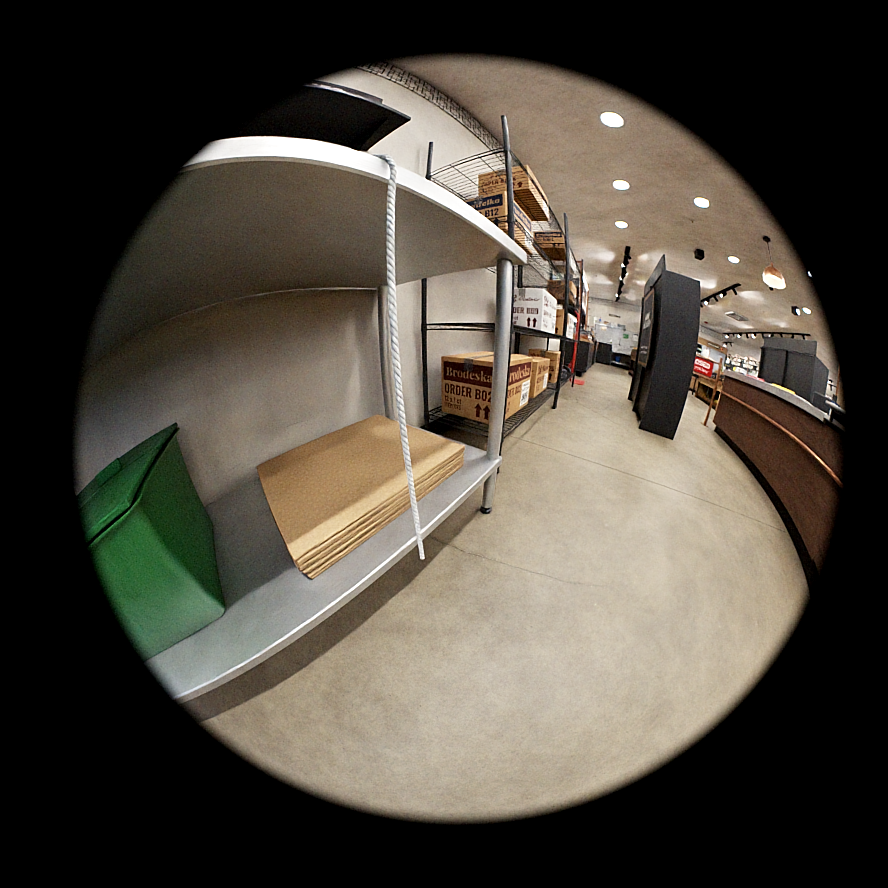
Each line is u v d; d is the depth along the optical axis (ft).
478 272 4.001
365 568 1.124
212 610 0.433
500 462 2.320
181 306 0.528
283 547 1.128
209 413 1.239
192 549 0.530
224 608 0.533
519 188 2.122
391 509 1.453
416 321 3.211
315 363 2.162
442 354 3.974
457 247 1.189
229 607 0.571
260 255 0.633
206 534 0.831
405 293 2.835
